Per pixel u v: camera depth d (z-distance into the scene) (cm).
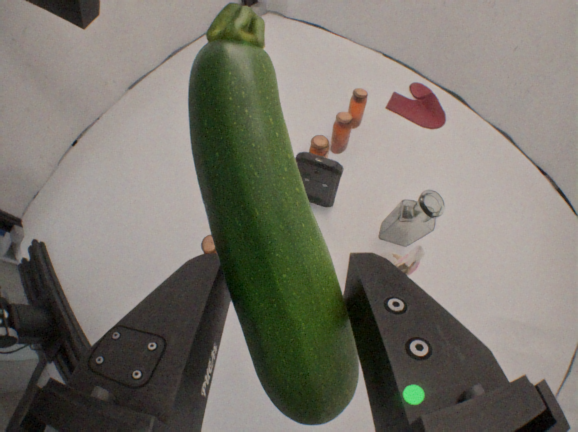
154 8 46.5
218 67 6.6
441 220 38.3
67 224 44.7
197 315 7.0
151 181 45.8
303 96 49.8
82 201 46.3
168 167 46.5
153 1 44.5
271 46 57.7
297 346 8.2
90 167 49.5
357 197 41.1
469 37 33.6
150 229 42.3
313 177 32.4
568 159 31.1
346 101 48.5
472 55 36.8
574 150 28.2
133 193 45.3
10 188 41.0
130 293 38.4
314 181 33.2
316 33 58.8
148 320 6.6
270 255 7.8
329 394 8.6
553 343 26.3
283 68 53.7
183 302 7.5
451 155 42.5
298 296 8.1
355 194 41.3
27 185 45.6
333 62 53.4
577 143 26.4
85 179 48.4
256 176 7.4
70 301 38.5
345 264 37.5
